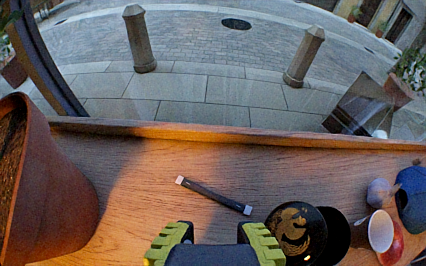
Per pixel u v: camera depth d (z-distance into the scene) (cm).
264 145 27.4
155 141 24.9
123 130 23.0
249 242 9.4
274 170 25.2
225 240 18.8
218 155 25.3
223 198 21.2
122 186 20.3
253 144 27.3
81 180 15.1
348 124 155.8
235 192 22.5
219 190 22.4
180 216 19.7
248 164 25.2
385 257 16.2
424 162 32.2
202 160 24.5
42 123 9.0
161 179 21.9
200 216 20.1
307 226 15.2
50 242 7.6
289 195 23.3
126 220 18.0
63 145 21.3
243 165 25.0
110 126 22.0
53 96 27.5
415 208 19.8
